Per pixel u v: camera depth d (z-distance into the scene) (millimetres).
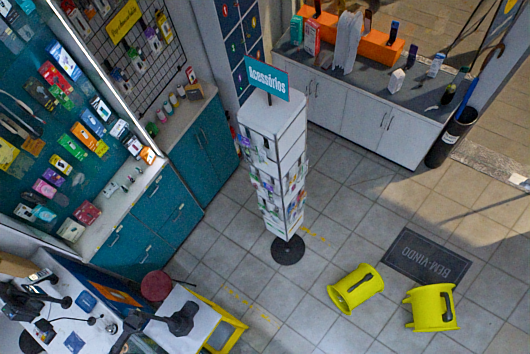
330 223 2455
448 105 1876
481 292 2130
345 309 2163
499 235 2185
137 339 1542
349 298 1927
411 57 1921
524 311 2054
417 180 2387
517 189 2226
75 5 1174
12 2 1096
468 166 2332
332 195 2502
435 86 1919
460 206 2281
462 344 2087
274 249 2475
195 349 1544
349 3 2867
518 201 2207
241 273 2517
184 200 2251
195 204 2400
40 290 1461
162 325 1608
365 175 2481
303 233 2483
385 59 1988
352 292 1923
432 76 1932
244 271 2516
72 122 1510
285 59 2206
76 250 1836
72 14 1245
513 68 1678
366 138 2361
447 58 2550
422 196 2353
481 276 2152
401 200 2379
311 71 2148
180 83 1898
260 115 1009
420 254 2261
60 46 1232
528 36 1488
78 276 1810
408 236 2306
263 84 942
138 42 1544
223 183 2628
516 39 1526
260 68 890
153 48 1584
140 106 1769
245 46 1892
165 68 1753
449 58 2546
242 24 1768
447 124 2034
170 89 1865
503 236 2178
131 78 1609
